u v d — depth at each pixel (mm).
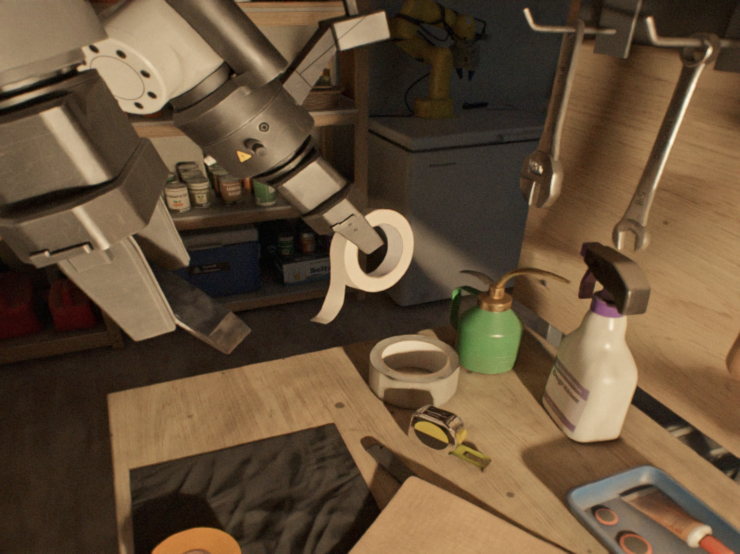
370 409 684
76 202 233
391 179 2288
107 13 471
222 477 590
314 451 622
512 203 2389
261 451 622
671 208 576
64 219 234
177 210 2117
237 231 2251
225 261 2298
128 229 249
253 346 2261
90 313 2167
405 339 738
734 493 579
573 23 554
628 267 554
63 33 228
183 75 422
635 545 520
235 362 2166
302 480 587
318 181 491
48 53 224
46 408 1936
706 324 570
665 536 532
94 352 2224
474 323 722
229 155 468
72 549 1461
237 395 707
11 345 2103
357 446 630
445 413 607
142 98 415
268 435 645
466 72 2638
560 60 577
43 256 238
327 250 2488
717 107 512
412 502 549
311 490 576
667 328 613
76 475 1677
